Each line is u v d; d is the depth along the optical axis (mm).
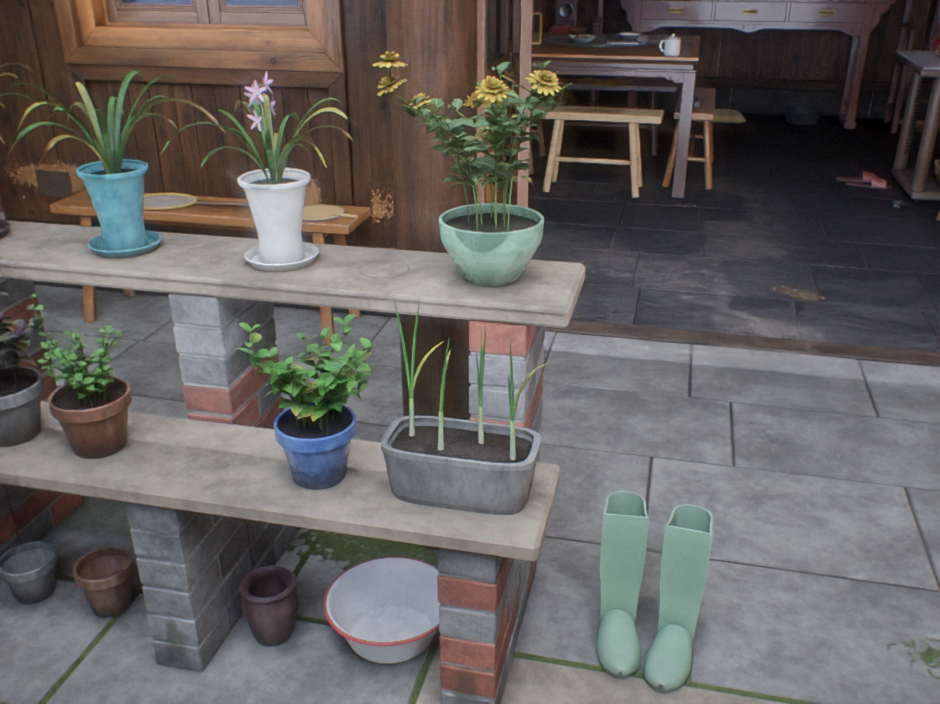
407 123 1839
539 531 1550
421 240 1935
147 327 3501
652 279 3964
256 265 1793
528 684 1839
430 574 2015
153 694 1817
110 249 1885
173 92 3414
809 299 3744
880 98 7226
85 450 1748
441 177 1872
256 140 3412
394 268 1810
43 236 2007
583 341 3370
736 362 3201
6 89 3570
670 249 4334
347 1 3117
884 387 3025
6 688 1833
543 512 1597
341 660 1900
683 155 5068
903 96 6657
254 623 1889
